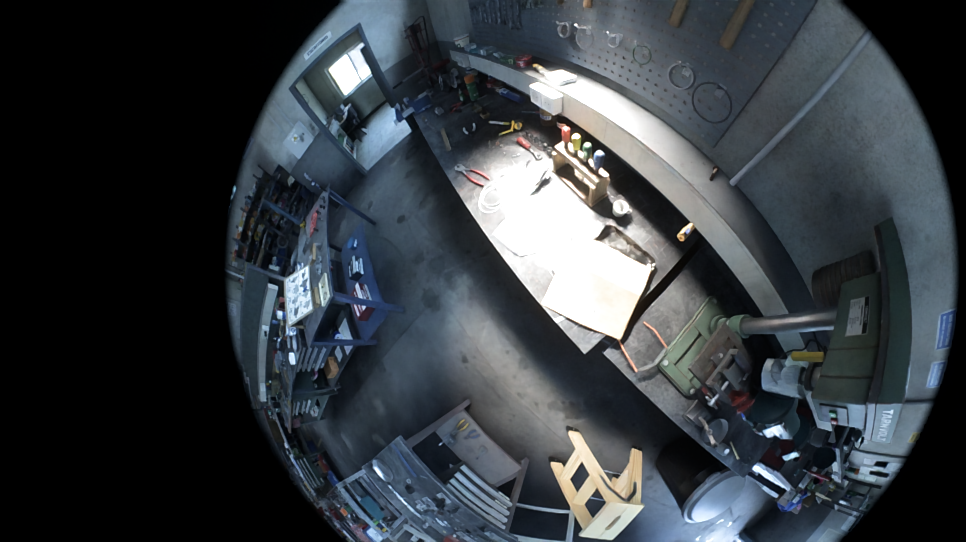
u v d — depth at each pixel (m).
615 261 0.719
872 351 0.096
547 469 1.207
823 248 0.371
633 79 0.506
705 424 0.575
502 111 0.943
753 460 0.615
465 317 1.477
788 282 0.478
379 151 1.823
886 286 0.100
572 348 1.517
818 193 0.310
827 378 0.166
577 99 0.572
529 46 0.616
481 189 0.793
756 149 0.404
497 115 0.931
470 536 0.314
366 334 1.117
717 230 0.544
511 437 1.262
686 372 0.704
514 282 1.596
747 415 0.696
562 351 1.503
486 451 1.059
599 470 0.885
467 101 0.966
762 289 0.514
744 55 0.216
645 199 0.857
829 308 0.274
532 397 1.382
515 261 0.731
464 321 1.468
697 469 0.879
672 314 0.793
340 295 0.679
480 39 0.714
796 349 0.462
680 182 0.539
